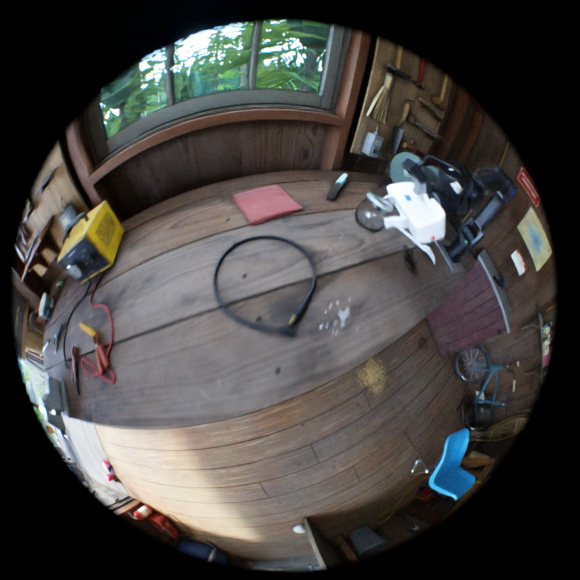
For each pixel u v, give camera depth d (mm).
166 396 210
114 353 221
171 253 334
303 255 352
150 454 616
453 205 184
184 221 382
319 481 694
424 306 325
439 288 356
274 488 656
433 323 1225
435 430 804
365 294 324
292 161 580
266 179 491
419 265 382
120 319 254
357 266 353
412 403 964
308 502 583
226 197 433
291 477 713
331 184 511
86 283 276
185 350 251
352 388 1036
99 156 154
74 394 128
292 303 304
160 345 247
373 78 154
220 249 345
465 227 316
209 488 583
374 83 176
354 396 1012
